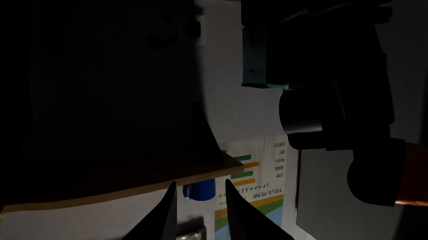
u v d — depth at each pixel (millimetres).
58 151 654
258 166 933
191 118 788
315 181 921
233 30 783
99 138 691
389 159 229
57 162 657
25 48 194
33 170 622
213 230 912
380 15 200
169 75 732
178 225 849
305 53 489
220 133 840
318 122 276
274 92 894
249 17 635
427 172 205
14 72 193
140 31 676
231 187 174
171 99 749
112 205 744
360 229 739
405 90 558
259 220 137
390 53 584
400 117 589
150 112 733
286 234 124
